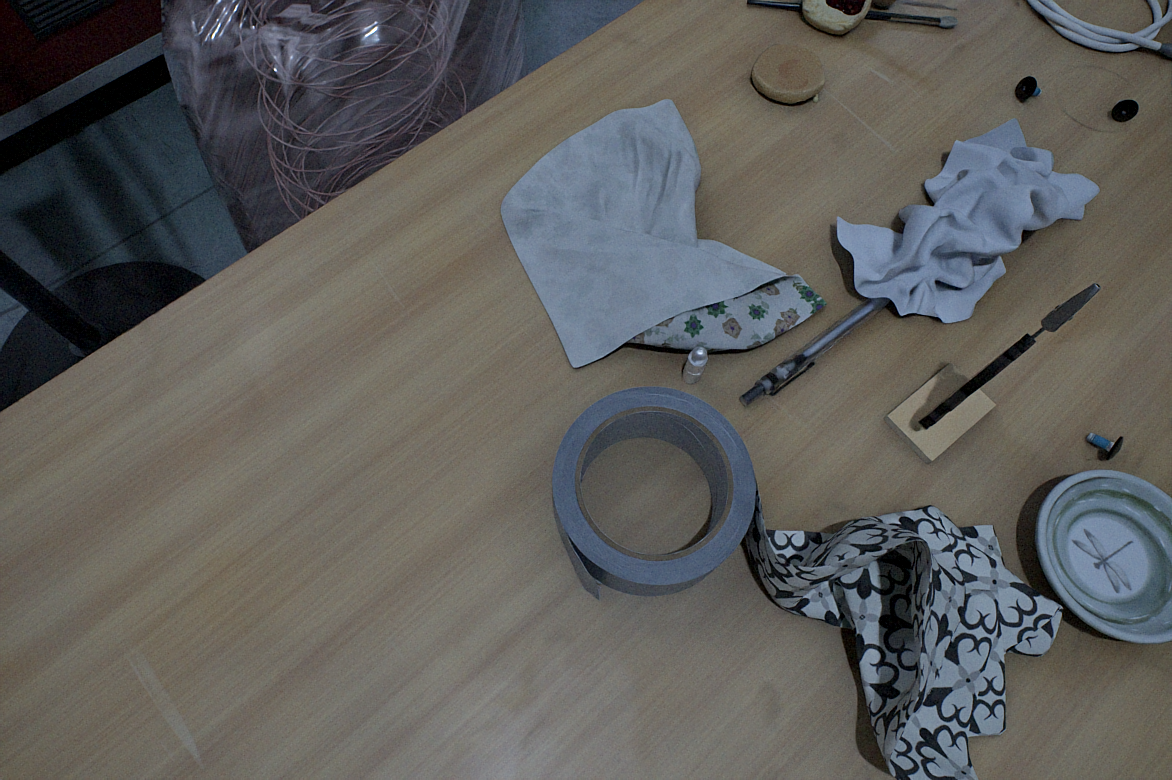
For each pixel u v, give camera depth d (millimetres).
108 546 435
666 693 412
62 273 1355
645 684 413
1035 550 447
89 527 439
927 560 355
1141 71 595
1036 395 485
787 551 440
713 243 514
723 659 419
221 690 407
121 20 1345
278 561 434
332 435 464
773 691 413
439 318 496
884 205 540
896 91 581
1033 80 569
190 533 439
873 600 402
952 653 400
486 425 469
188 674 410
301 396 473
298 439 462
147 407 468
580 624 424
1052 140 566
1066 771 401
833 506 454
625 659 418
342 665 413
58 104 1374
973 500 457
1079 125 573
